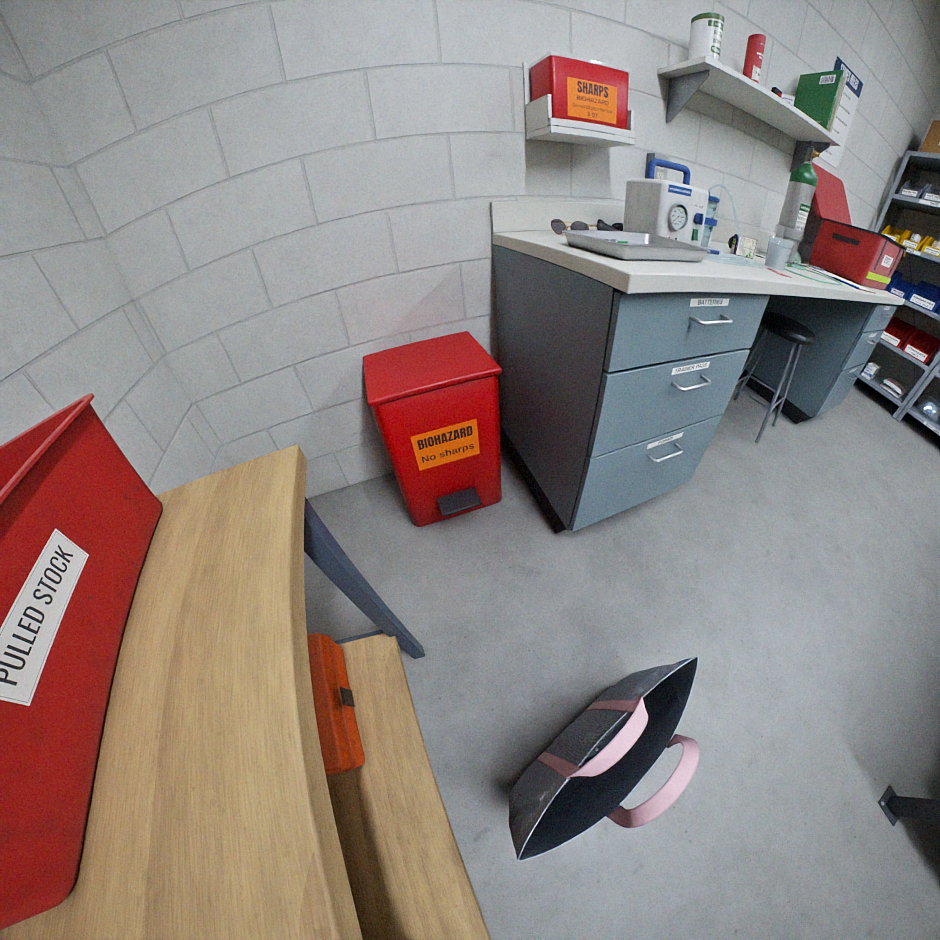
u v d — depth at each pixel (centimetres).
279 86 41.8
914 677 49.6
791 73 52.9
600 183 83.0
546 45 48.5
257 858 9.4
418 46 44.1
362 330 97.7
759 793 46.7
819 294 61.9
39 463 13.6
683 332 59.8
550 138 66.2
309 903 8.1
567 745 53.3
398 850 37.2
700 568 99.0
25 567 11.1
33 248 27.6
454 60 48.6
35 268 28.8
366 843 37.8
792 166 82.6
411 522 124.7
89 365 45.0
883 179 91.3
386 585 106.6
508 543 115.2
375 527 124.0
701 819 46.6
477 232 87.0
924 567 72.9
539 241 70.0
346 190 67.0
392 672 64.0
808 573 87.9
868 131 69.1
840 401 140.6
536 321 82.8
